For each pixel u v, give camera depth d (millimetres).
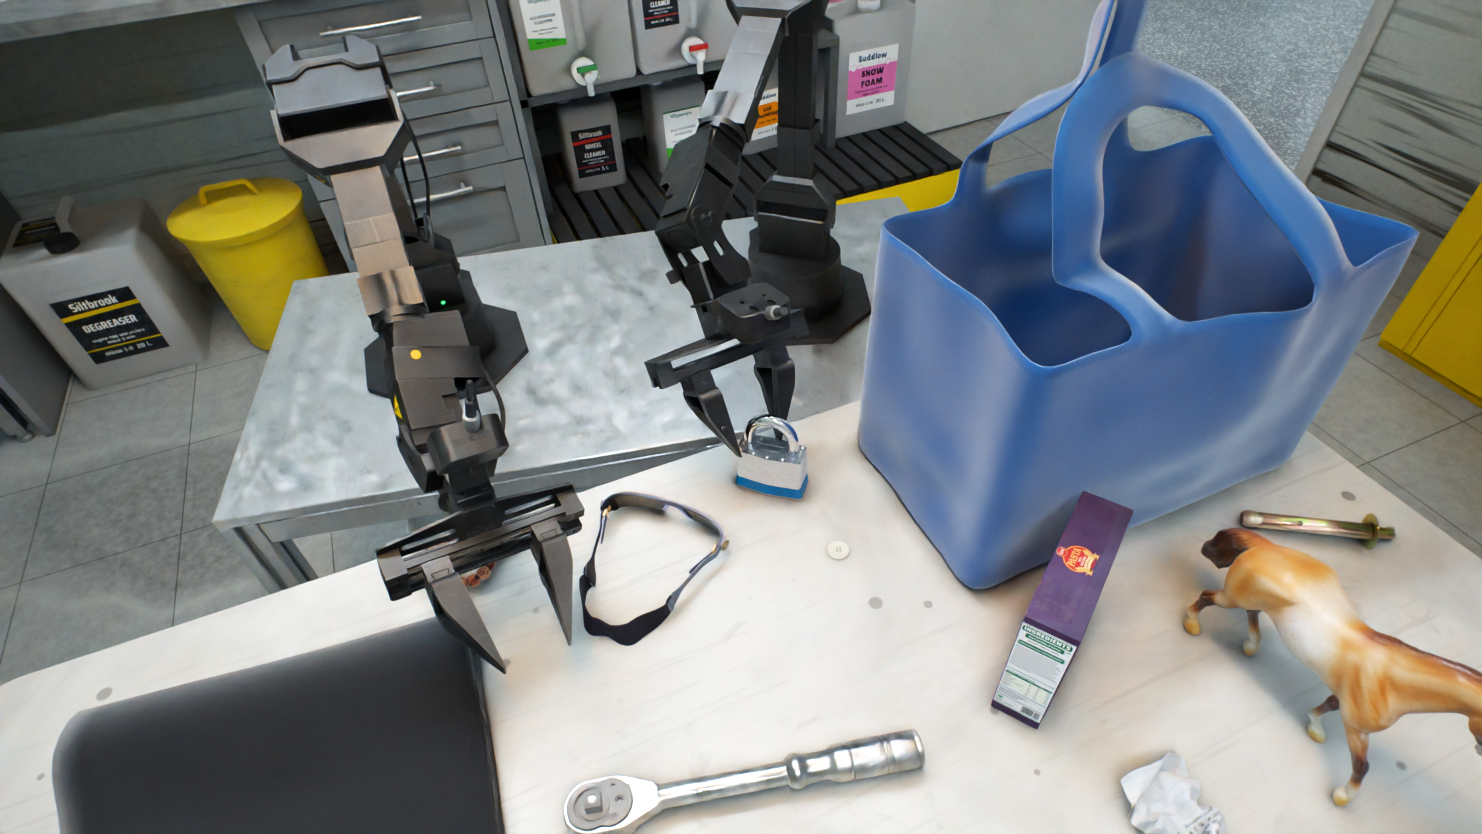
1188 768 587
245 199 1992
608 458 941
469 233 2077
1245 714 614
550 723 630
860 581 713
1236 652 651
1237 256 758
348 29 1642
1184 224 810
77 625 1585
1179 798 562
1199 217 793
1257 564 574
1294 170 2555
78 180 2156
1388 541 722
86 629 1578
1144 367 560
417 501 929
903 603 695
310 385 1044
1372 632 521
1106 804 572
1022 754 599
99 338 2018
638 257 1231
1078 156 567
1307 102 3037
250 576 1654
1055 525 669
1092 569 559
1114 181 743
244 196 2003
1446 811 560
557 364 1056
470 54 1801
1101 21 568
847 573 720
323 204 1883
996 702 618
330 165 678
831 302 1091
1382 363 1984
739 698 639
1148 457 624
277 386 1046
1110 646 659
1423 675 490
